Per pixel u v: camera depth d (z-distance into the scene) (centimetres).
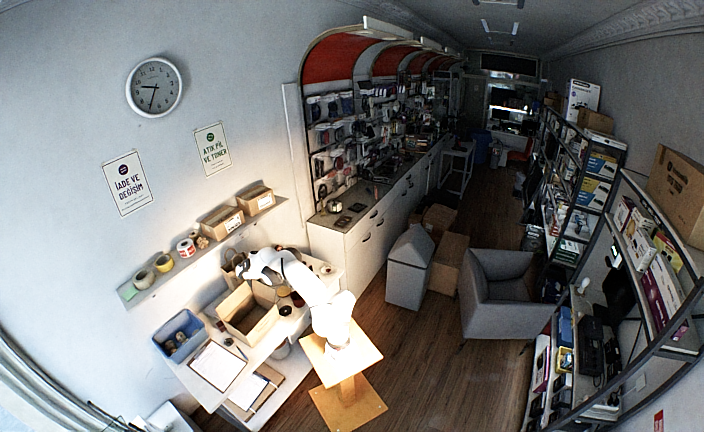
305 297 109.6
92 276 91.1
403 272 232.7
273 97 167.8
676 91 60.8
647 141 106.4
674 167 52.6
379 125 301.0
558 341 147.1
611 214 118.4
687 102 51.8
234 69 135.1
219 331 141.2
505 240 334.5
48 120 59.4
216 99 132.1
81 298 85.8
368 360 124.2
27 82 44.6
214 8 108.1
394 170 305.9
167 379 136.0
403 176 302.0
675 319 36.8
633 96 121.4
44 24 39.9
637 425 46.7
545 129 376.4
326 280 176.7
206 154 137.2
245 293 148.4
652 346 44.8
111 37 70.8
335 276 179.6
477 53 777.7
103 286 96.8
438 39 462.9
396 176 300.4
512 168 563.5
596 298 138.0
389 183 284.8
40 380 55.4
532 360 180.9
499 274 208.4
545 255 263.0
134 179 104.0
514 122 705.2
